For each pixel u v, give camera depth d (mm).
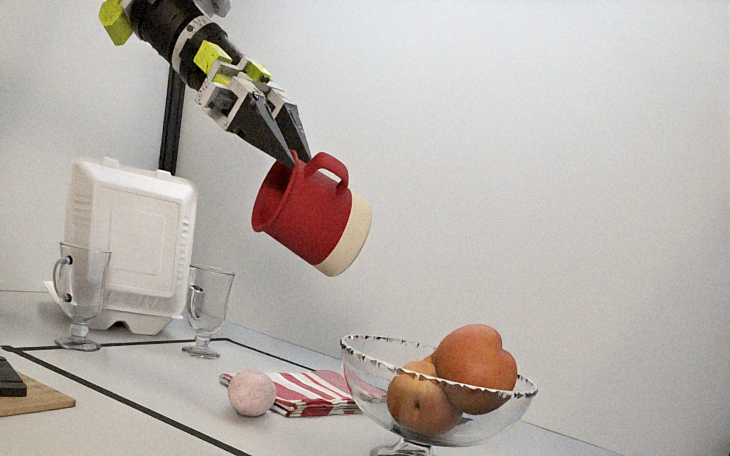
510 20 1098
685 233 1008
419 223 1237
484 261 1182
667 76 991
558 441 1098
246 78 623
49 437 648
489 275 1181
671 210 1014
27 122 1237
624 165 1039
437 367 698
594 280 1088
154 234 1089
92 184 1025
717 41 952
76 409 741
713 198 982
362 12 1236
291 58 1332
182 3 638
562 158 1087
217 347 1227
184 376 978
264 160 1404
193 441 724
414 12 1183
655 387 1063
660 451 1073
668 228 1020
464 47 1145
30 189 1284
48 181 1311
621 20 1012
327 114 1307
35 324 1088
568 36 1055
